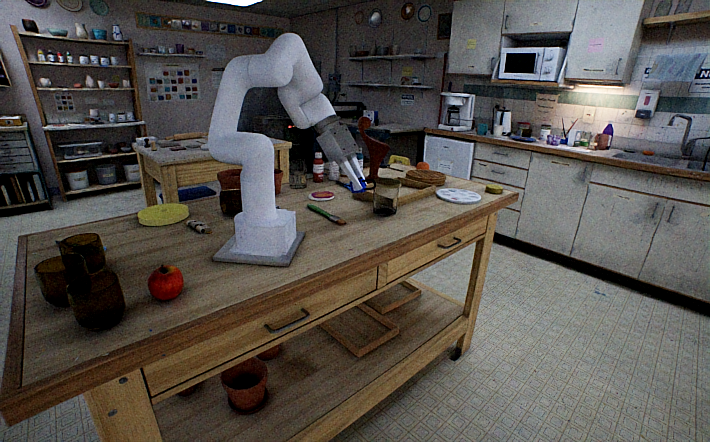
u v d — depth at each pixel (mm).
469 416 1359
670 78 2132
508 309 2081
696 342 1800
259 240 816
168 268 655
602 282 2393
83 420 1256
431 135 3218
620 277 2360
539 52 2529
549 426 1310
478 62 2963
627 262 2242
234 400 1051
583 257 2451
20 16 3262
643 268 2178
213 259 809
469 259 2704
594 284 2366
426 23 3591
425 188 1334
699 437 1289
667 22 2138
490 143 2800
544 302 2152
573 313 2039
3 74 3284
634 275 2225
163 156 2127
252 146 765
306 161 5465
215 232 966
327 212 1150
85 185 3792
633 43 2186
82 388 480
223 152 793
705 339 1827
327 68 4879
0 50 3236
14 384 448
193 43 4418
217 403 1101
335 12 4515
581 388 1492
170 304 640
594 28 2281
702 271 1963
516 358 1680
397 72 4025
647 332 1868
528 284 2361
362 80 4178
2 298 1953
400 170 1731
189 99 4594
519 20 2626
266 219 831
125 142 4118
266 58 773
